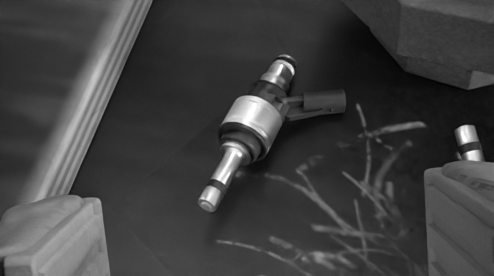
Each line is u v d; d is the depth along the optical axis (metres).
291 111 0.247
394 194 0.235
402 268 0.222
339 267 0.225
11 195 0.235
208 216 0.241
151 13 0.293
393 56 0.261
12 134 0.248
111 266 0.237
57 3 0.278
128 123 0.266
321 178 0.242
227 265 0.231
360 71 0.263
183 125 0.262
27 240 0.076
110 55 0.266
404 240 0.226
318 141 0.250
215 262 0.232
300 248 0.230
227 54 0.276
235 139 0.232
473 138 0.218
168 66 0.277
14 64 0.265
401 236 0.227
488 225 0.073
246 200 0.242
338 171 0.242
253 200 0.242
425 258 0.222
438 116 0.248
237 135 0.232
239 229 0.237
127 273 0.235
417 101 0.252
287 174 0.245
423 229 0.227
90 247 0.090
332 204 0.236
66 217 0.087
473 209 0.078
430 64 0.247
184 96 0.269
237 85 0.268
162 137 0.261
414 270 0.221
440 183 0.090
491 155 0.237
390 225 0.229
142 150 0.259
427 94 0.253
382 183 0.238
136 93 0.273
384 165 0.241
